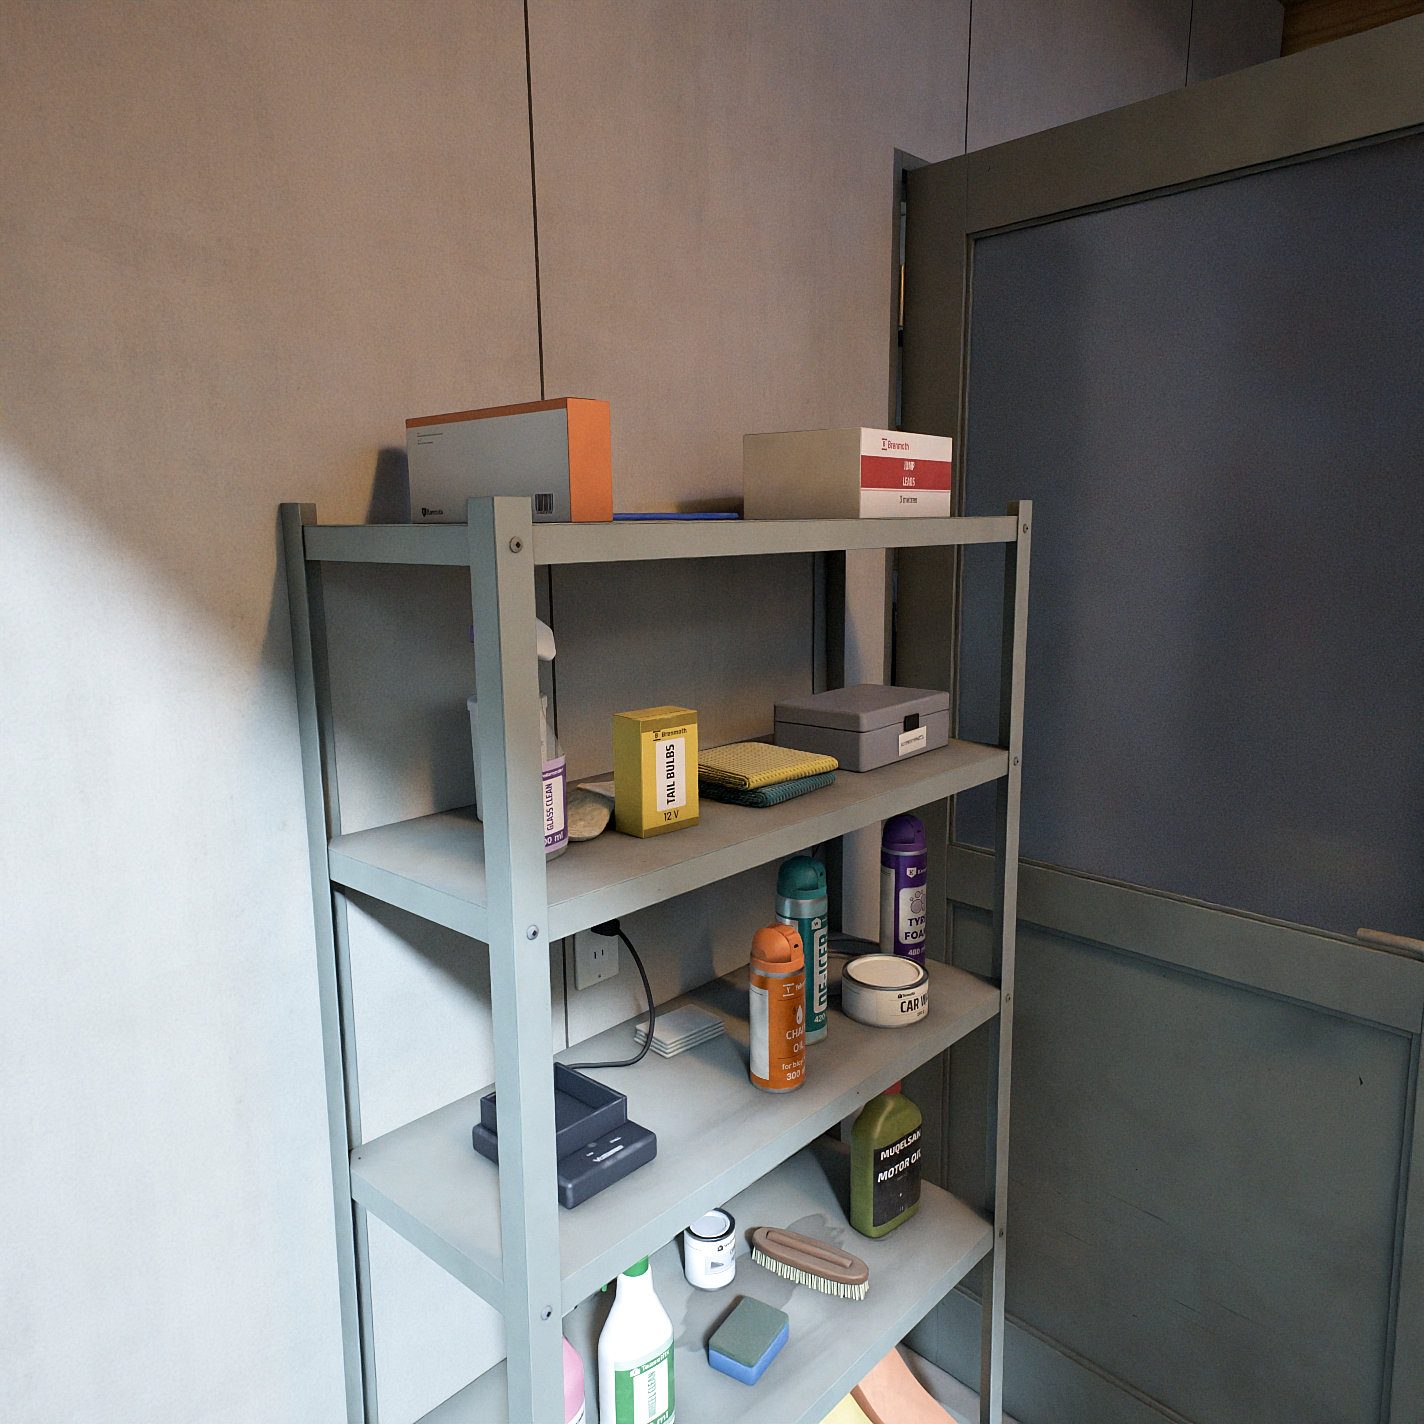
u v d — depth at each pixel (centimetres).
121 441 93.1
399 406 111.5
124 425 93.2
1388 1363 143.0
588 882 95.8
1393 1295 141.4
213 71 95.5
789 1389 130.7
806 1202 165.2
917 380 173.5
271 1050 109.1
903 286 172.6
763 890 164.7
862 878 184.3
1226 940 149.8
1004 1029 154.7
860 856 183.1
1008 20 187.3
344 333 106.4
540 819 88.0
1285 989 145.1
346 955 113.5
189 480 97.4
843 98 157.8
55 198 88.0
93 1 88.7
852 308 164.8
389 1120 120.2
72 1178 97.0
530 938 88.4
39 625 90.2
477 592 84.3
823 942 136.6
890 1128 155.4
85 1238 98.5
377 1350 122.6
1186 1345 163.4
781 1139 118.1
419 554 89.4
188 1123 103.9
